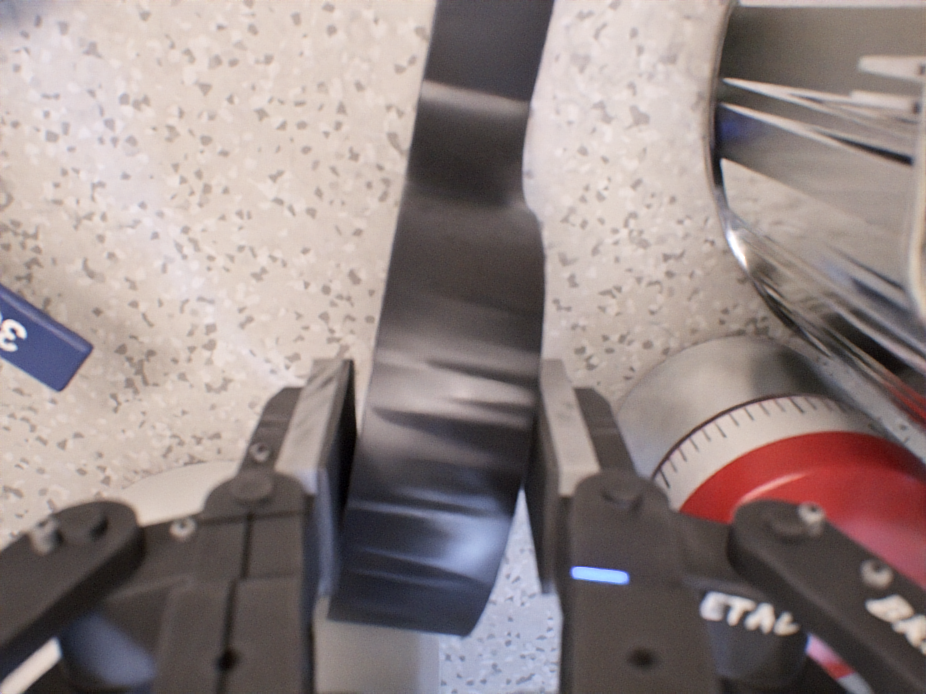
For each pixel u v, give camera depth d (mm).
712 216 183
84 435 202
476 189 152
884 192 107
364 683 158
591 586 74
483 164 162
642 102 172
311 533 99
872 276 115
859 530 144
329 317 190
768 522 89
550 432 110
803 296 150
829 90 120
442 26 163
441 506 113
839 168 118
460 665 238
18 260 182
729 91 160
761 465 147
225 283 186
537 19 163
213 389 197
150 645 90
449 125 166
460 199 137
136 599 87
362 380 198
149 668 91
